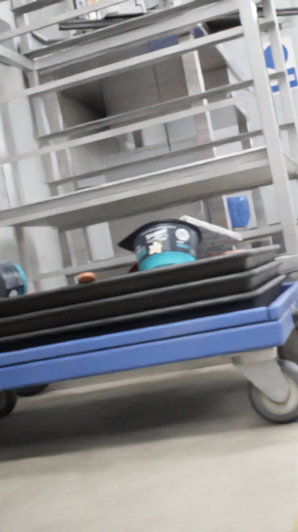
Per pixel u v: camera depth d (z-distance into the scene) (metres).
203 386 1.254
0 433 1.193
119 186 1.485
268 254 1.106
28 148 2.160
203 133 2.109
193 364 1.550
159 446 0.891
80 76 1.485
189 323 0.861
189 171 1.442
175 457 0.825
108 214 1.906
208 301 0.876
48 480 0.836
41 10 2.431
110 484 0.769
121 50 2.142
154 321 0.902
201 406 1.085
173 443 0.892
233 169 1.400
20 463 0.949
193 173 1.441
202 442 0.869
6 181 1.789
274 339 0.835
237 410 1.008
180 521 0.617
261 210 2.955
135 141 2.870
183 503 0.661
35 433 1.133
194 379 1.348
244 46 3.742
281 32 3.674
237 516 0.602
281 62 1.832
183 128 2.798
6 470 0.926
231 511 0.616
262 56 1.353
